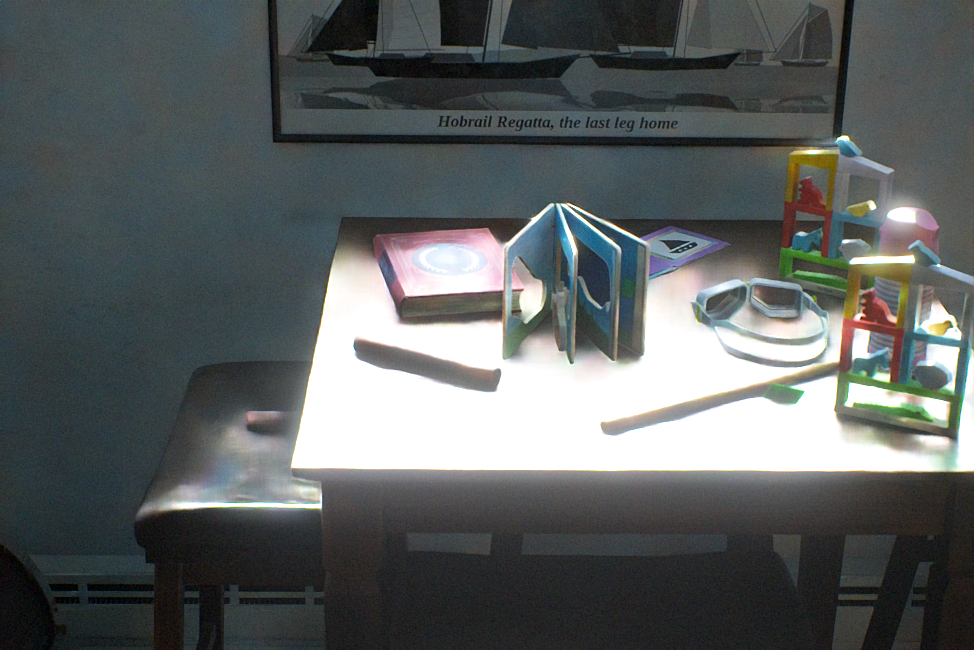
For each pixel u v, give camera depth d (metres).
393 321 2.208
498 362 2.093
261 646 3.001
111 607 2.959
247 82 2.670
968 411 1.983
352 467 1.836
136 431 2.902
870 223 2.247
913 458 1.871
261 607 2.964
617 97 2.676
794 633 1.841
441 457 1.859
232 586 2.947
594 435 1.913
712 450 1.883
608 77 2.663
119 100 2.678
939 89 2.690
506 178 2.737
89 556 2.984
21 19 2.626
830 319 2.234
